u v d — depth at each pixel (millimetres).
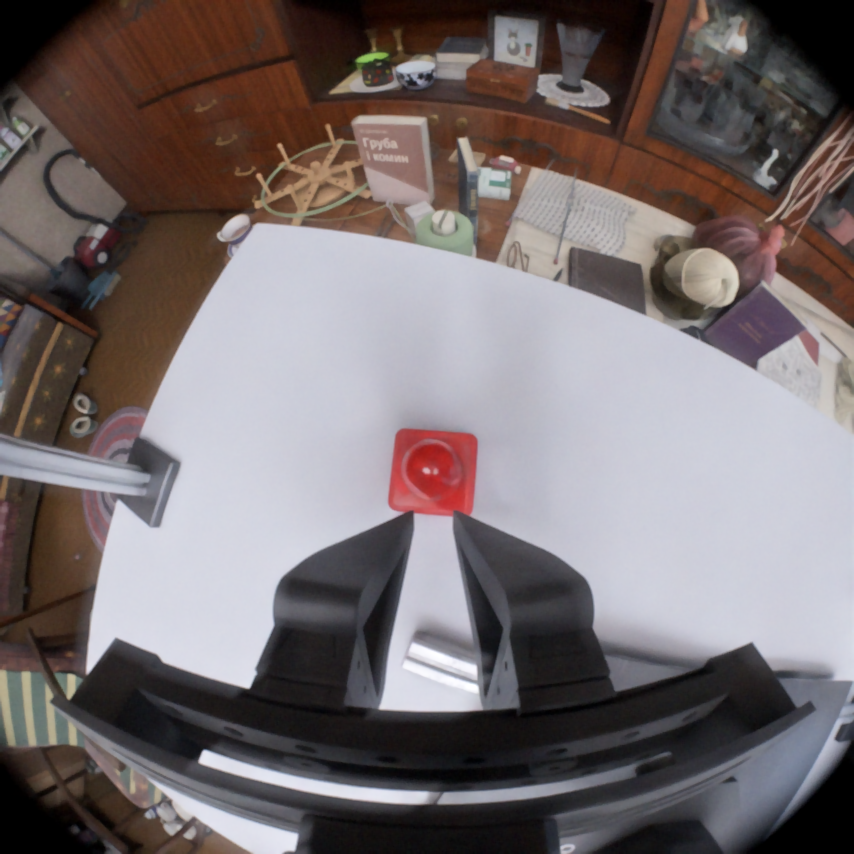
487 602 101
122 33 383
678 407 211
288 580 68
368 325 252
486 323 242
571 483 209
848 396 455
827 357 507
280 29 483
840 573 150
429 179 641
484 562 84
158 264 1496
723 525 186
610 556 194
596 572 193
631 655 175
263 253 286
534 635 62
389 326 249
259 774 174
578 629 61
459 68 646
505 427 222
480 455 220
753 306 414
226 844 710
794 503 178
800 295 536
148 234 1605
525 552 86
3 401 929
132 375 1320
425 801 161
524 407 224
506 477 215
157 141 944
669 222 637
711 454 200
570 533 201
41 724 428
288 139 901
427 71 600
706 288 412
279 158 1001
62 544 1161
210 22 432
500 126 677
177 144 964
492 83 603
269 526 223
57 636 597
